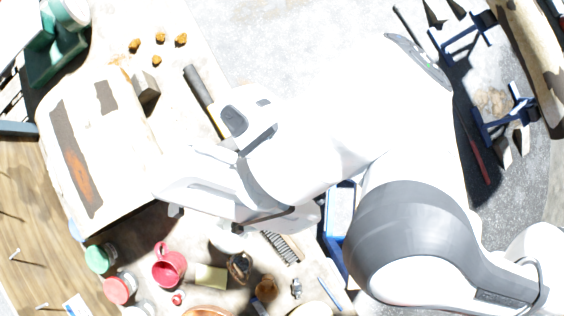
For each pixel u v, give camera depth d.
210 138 0.910
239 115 0.303
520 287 0.204
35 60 0.828
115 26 0.902
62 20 0.713
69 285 0.747
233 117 0.308
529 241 0.278
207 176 0.312
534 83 1.165
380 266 0.198
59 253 0.780
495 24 1.289
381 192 0.225
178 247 0.915
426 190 0.208
